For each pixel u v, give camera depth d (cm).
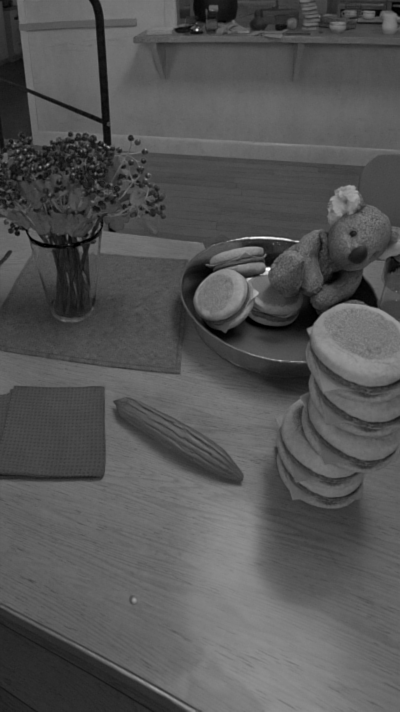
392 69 258.7
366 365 36.0
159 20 307.6
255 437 54.1
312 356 41.1
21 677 78.4
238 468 49.0
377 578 38.0
